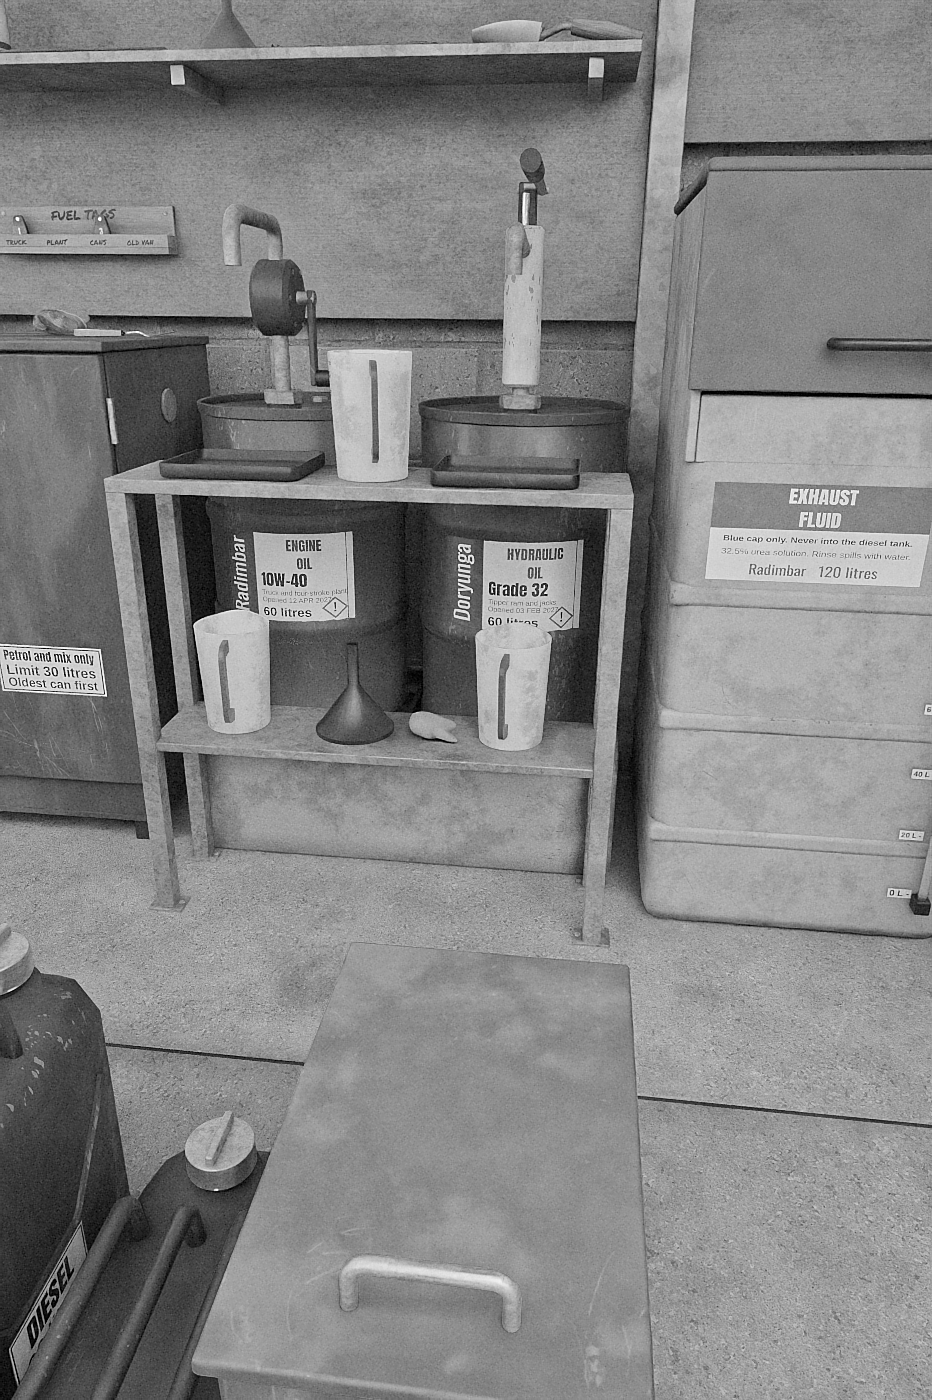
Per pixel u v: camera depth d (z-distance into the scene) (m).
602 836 1.512
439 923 1.639
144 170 1.866
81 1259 0.850
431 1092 0.680
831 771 1.499
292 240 1.880
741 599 1.413
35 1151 0.765
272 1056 1.345
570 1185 0.609
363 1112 0.663
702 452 1.348
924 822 1.512
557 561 1.628
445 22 1.715
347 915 1.658
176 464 1.391
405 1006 0.764
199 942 1.584
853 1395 0.929
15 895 1.706
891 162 1.181
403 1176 0.614
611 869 1.803
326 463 1.619
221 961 1.538
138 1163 1.173
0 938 0.838
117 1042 1.370
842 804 1.517
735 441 1.337
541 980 0.795
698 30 1.673
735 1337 0.980
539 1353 0.510
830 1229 1.097
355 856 1.825
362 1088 0.683
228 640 1.520
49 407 1.557
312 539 1.659
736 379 1.294
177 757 1.908
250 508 1.652
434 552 1.705
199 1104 1.261
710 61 1.688
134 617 1.473
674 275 1.695
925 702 1.440
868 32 1.645
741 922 1.627
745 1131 1.228
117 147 1.857
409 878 1.768
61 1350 0.691
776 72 1.682
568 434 1.553
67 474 1.595
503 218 1.820
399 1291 0.542
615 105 1.730
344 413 1.356
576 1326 0.524
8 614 1.704
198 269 1.921
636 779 1.937
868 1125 1.239
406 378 1.358
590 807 1.522
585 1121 0.657
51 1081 0.788
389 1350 0.511
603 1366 0.504
